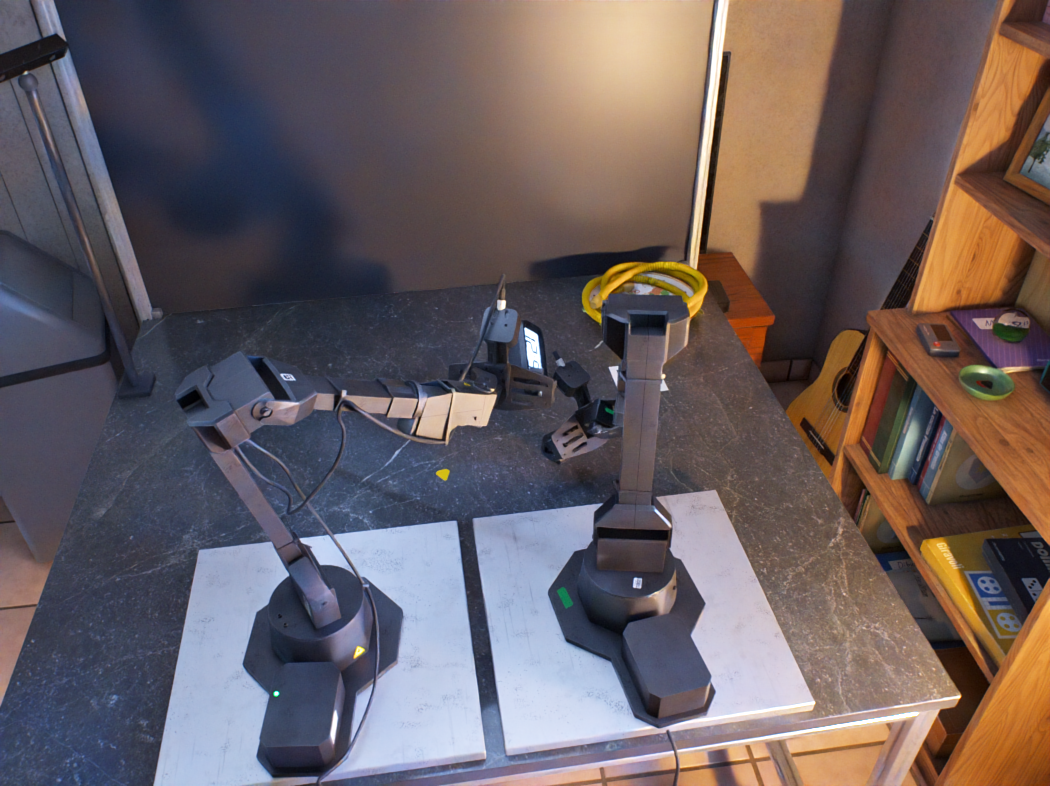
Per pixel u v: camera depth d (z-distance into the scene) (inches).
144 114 63.31
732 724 42.12
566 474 56.66
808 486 55.32
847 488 84.65
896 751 46.94
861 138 97.50
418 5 61.52
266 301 74.26
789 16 88.13
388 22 61.93
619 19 64.13
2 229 91.00
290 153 66.72
